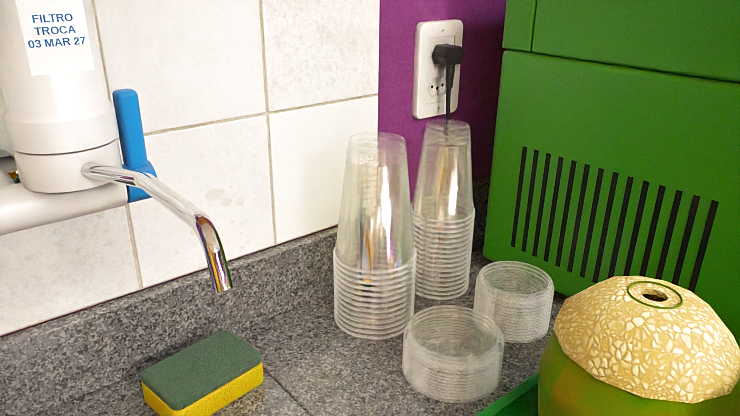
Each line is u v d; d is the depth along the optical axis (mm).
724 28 485
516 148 681
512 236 718
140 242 545
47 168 375
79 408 527
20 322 497
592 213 624
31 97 359
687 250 555
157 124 520
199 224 306
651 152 559
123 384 557
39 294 500
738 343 542
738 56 482
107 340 539
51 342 506
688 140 530
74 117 370
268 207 627
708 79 508
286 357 597
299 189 646
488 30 775
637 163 572
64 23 351
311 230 676
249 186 603
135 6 477
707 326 392
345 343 620
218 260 304
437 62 713
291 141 619
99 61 385
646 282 432
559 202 653
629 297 413
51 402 523
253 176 602
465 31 747
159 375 521
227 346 561
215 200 582
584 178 621
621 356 388
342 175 681
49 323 511
